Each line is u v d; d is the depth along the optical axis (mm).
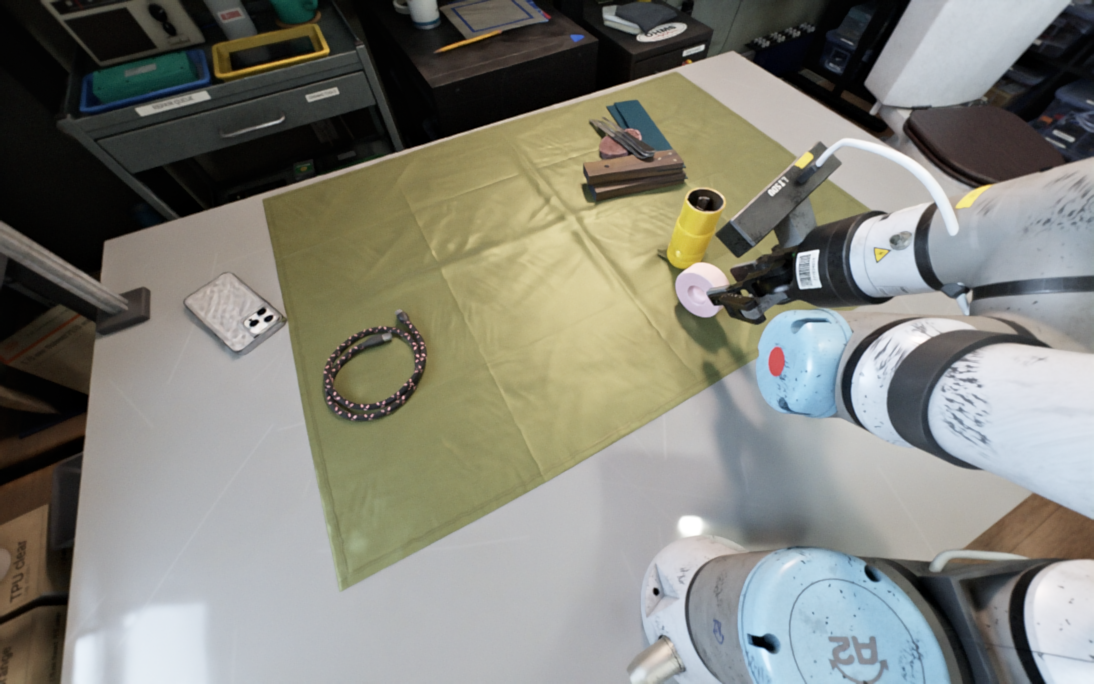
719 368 484
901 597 189
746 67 860
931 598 203
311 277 572
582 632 352
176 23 741
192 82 661
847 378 188
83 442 1200
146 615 365
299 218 637
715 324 517
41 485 961
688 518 399
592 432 446
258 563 385
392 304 544
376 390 478
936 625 192
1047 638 170
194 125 686
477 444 441
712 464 426
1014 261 209
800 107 776
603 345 504
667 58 1070
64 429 1033
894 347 172
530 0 942
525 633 353
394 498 413
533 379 481
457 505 409
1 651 733
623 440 441
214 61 698
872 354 176
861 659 177
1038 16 1113
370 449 441
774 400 225
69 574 840
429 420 457
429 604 365
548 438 443
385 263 584
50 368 958
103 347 518
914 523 393
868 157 692
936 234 242
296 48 736
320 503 413
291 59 696
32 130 1076
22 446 1012
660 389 471
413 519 402
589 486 417
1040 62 1569
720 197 490
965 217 230
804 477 417
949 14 1105
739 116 762
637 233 606
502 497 412
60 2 657
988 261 222
